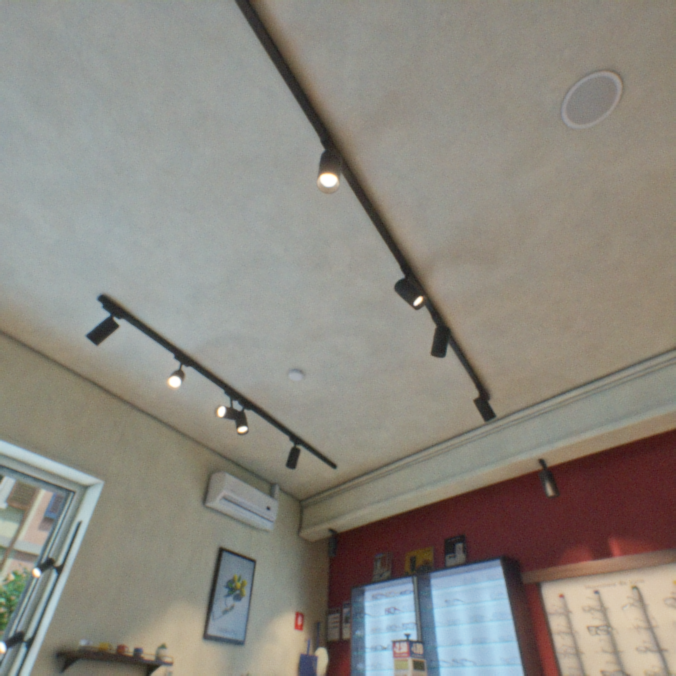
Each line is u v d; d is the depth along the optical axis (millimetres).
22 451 2908
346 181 2072
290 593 4625
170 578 3498
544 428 3389
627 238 2276
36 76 1779
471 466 3728
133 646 3109
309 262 2452
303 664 4384
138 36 1659
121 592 3145
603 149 1929
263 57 1695
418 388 3374
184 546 3694
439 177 2044
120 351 3126
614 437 3073
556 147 1926
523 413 3530
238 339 2987
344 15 1588
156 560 3442
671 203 2120
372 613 4557
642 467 3349
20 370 3021
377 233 2291
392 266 2457
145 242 2383
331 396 3497
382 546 4880
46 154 2024
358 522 4623
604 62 1681
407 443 4067
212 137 1934
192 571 3688
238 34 1642
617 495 3391
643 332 2814
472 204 2146
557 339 2890
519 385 3301
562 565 3465
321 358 3121
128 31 1649
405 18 1590
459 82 1740
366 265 2457
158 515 3573
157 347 3079
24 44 1697
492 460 3604
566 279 2495
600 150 1933
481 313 2724
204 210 2217
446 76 1726
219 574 3887
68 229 2335
